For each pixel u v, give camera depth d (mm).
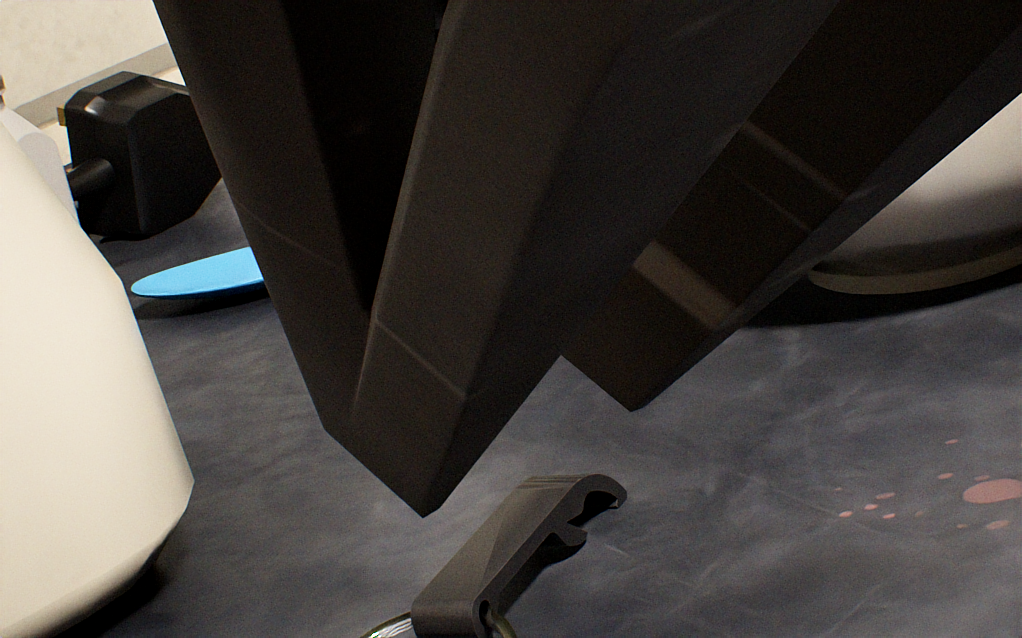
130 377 454
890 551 411
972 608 384
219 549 483
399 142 139
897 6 147
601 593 423
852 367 499
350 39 133
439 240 123
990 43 143
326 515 488
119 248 740
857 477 445
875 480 442
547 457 491
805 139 154
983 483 429
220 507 506
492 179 113
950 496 427
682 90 109
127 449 448
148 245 735
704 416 492
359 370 148
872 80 149
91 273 451
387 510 483
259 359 599
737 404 495
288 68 131
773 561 419
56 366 434
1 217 435
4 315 428
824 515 432
